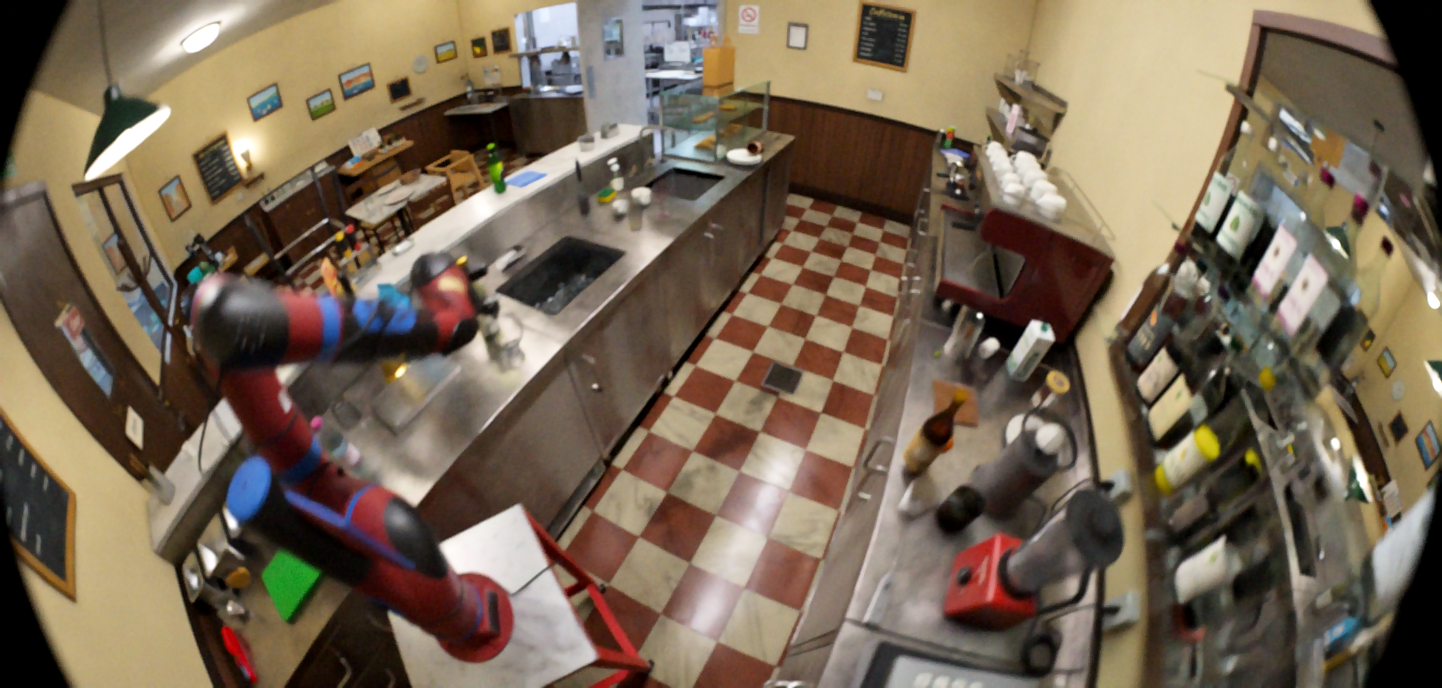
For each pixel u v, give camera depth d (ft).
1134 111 2.703
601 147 6.537
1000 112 8.217
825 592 3.733
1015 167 4.440
